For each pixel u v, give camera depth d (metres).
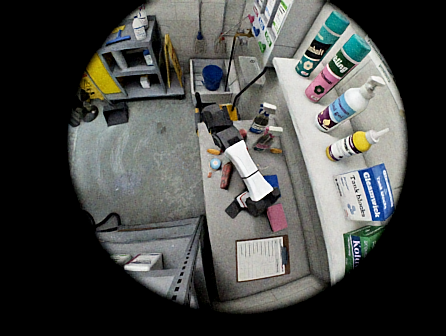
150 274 0.318
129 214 1.450
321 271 0.697
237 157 0.450
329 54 0.567
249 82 1.192
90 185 1.447
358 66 0.454
